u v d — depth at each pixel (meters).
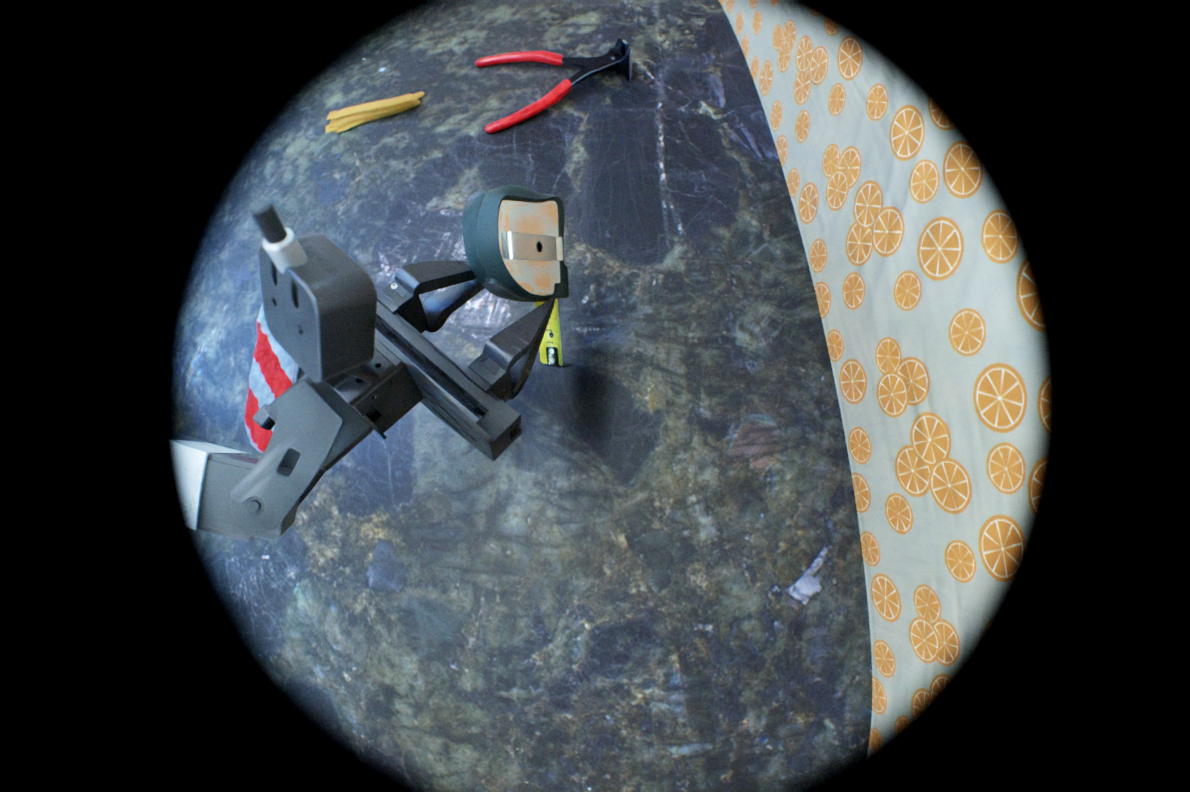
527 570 0.340
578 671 0.322
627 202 0.415
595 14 0.487
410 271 0.236
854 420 0.346
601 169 0.425
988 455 0.204
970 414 0.217
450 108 0.448
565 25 0.481
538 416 0.368
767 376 0.375
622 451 0.361
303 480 0.177
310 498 0.352
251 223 0.419
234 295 0.399
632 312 0.389
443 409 0.221
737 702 0.315
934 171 0.217
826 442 0.362
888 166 0.261
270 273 0.130
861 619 0.328
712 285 0.395
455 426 0.236
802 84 0.351
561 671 0.322
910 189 0.243
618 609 0.333
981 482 0.209
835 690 0.315
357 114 0.437
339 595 0.334
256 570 0.337
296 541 0.344
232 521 0.161
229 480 0.162
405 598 0.334
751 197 0.417
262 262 0.131
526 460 0.360
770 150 0.431
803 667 0.320
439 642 0.327
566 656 0.325
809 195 0.379
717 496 0.352
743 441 0.362
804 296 0.392
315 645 0.323
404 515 0.350
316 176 0.431
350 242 0.409
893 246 0.272
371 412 0.210
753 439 0.363
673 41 0.473
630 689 0.319
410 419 0.368
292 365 0.372
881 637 0.308
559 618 0.332
